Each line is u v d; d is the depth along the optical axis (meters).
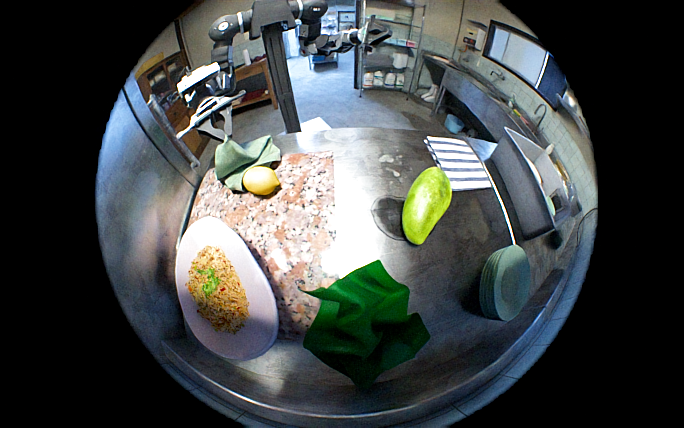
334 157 0.332
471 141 0.386
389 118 1.723
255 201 0.279
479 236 0.242
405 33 1.224
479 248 0.230
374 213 0.271
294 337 0.167
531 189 0.199
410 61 1.663
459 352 0.131
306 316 0.186
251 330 0.146
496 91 0.933
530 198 0.204
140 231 0.102
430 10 0.732
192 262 0.178
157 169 0.158
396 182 0.302
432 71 1.757
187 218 0.262
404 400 0.062
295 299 0.199
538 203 0.175
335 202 0.281
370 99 1.970
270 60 0.354
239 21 0.151
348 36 0.302
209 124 0.196
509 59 0.493
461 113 1.789
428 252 0.235
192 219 0.254
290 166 0.318
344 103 1.895
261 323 0.150
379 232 0.255
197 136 1.403
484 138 1.460
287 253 0.234
